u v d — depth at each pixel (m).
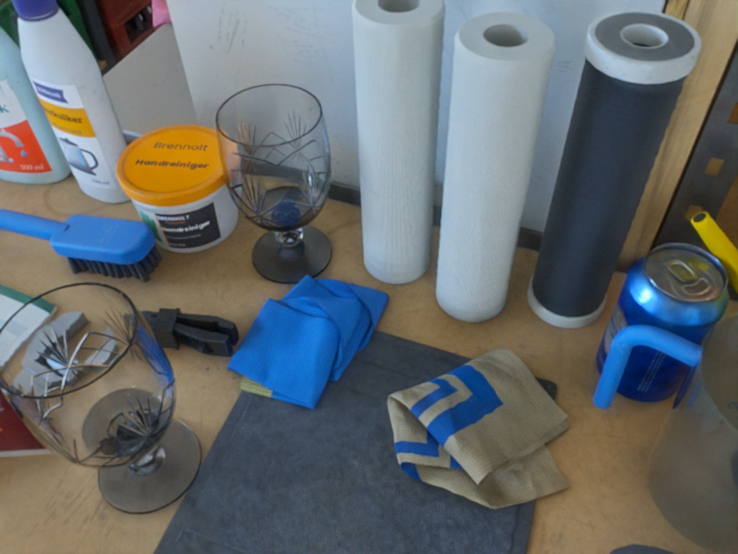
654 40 0.415
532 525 0.463
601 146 0.436
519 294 0.597
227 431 0.513
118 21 2.319
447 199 0.497
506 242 0.510
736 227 0.644
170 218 0.602
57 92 0.593
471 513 0.467
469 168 0.457
